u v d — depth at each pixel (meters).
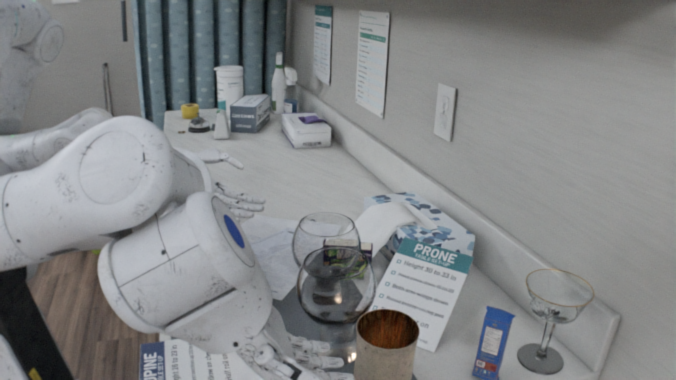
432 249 0.813
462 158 0.985
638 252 0.597
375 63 1.344
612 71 0.611
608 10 0.603
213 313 0.346
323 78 1.821
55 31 0.844
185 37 2.033
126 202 0.312
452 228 0.896
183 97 2.116
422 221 0.958
